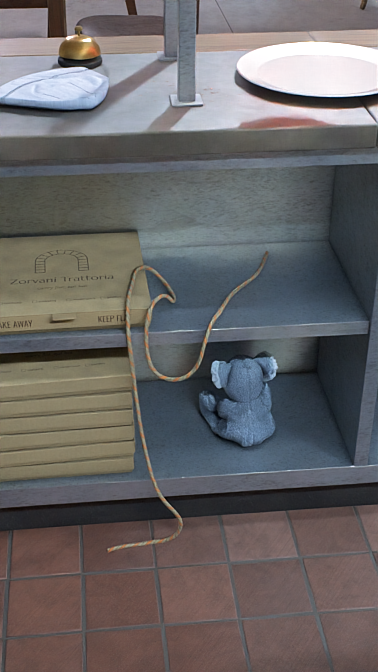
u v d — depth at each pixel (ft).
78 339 6.298
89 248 6.993
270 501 7.421
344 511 7.494
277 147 5.616
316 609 6.686
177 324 6.415
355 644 6.437
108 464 6.915
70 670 6.249
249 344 7.863
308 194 7.227
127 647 6.404
